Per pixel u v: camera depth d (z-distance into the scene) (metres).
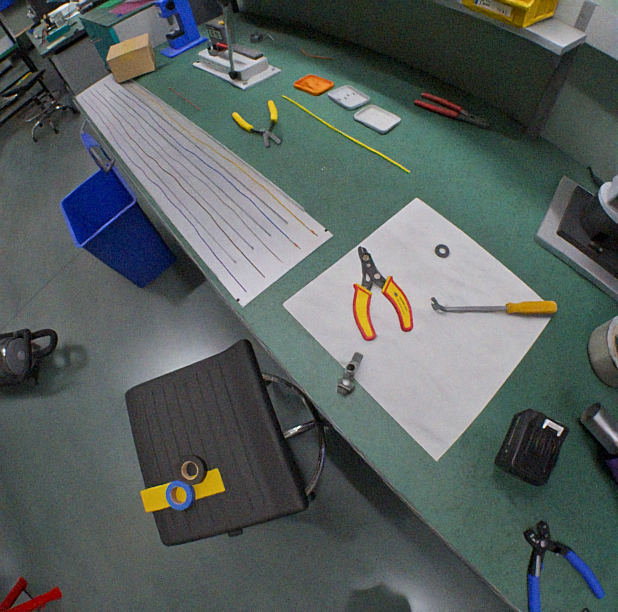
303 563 0.973
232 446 0.594
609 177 0.518
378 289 0.471
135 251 1.263
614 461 0.299
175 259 1.492
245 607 0.916
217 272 0.507
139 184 0.617
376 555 0.962
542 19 0.336
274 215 0.540
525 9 0.291
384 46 0.742
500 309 0.430
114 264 1.224
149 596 0.938
